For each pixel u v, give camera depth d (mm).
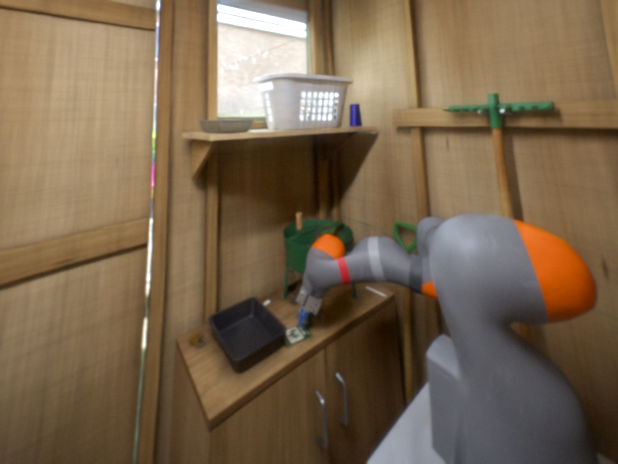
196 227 1233
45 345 940
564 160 931
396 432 621
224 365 980
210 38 1327
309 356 1029
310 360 1032
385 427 1205
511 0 1062
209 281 1203
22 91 963
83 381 985
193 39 1319
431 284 866
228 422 851
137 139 1141
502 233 531
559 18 957
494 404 499
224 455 837
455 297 531
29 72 978
